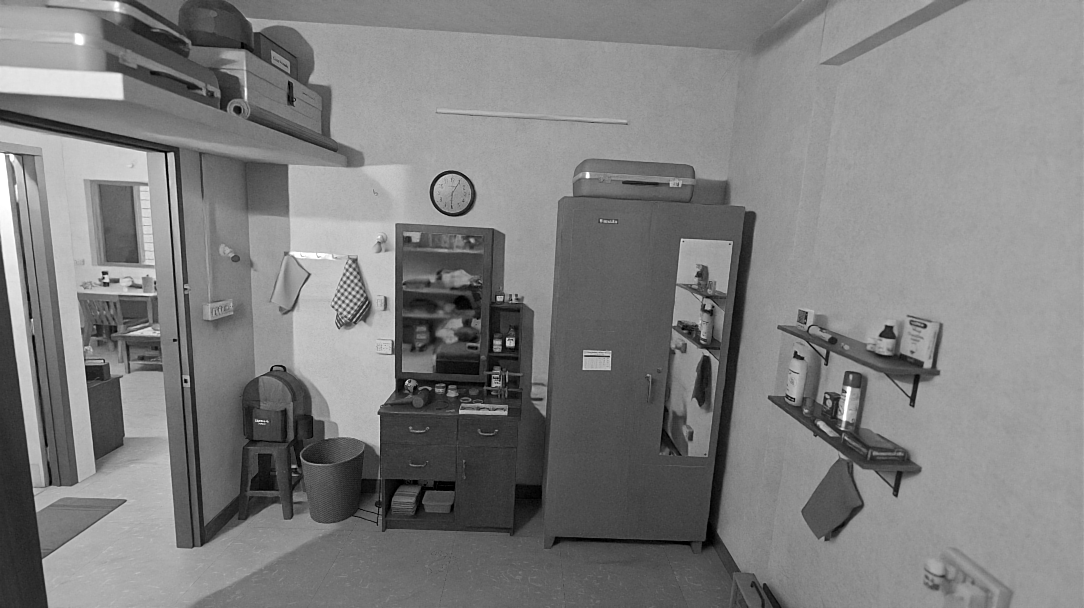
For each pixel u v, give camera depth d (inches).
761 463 92.03
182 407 96.64
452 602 91.20
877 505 66.82
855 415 69.49
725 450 108.32
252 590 91.50
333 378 120.70
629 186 96.04
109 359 220.25
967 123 55.81
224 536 106.08
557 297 99.09
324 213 114.07
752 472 95.38
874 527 67.18
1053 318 45.72
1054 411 45.25
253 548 102.82
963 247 55.54
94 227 253.63
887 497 65.09
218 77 79.62
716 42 106.29
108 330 230.68
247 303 115.19
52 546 99.79
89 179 249.66
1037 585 45.98
